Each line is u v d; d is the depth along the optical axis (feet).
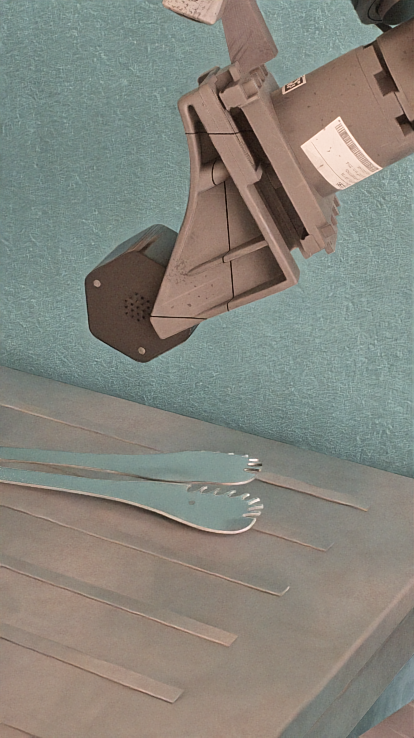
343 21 3.094
